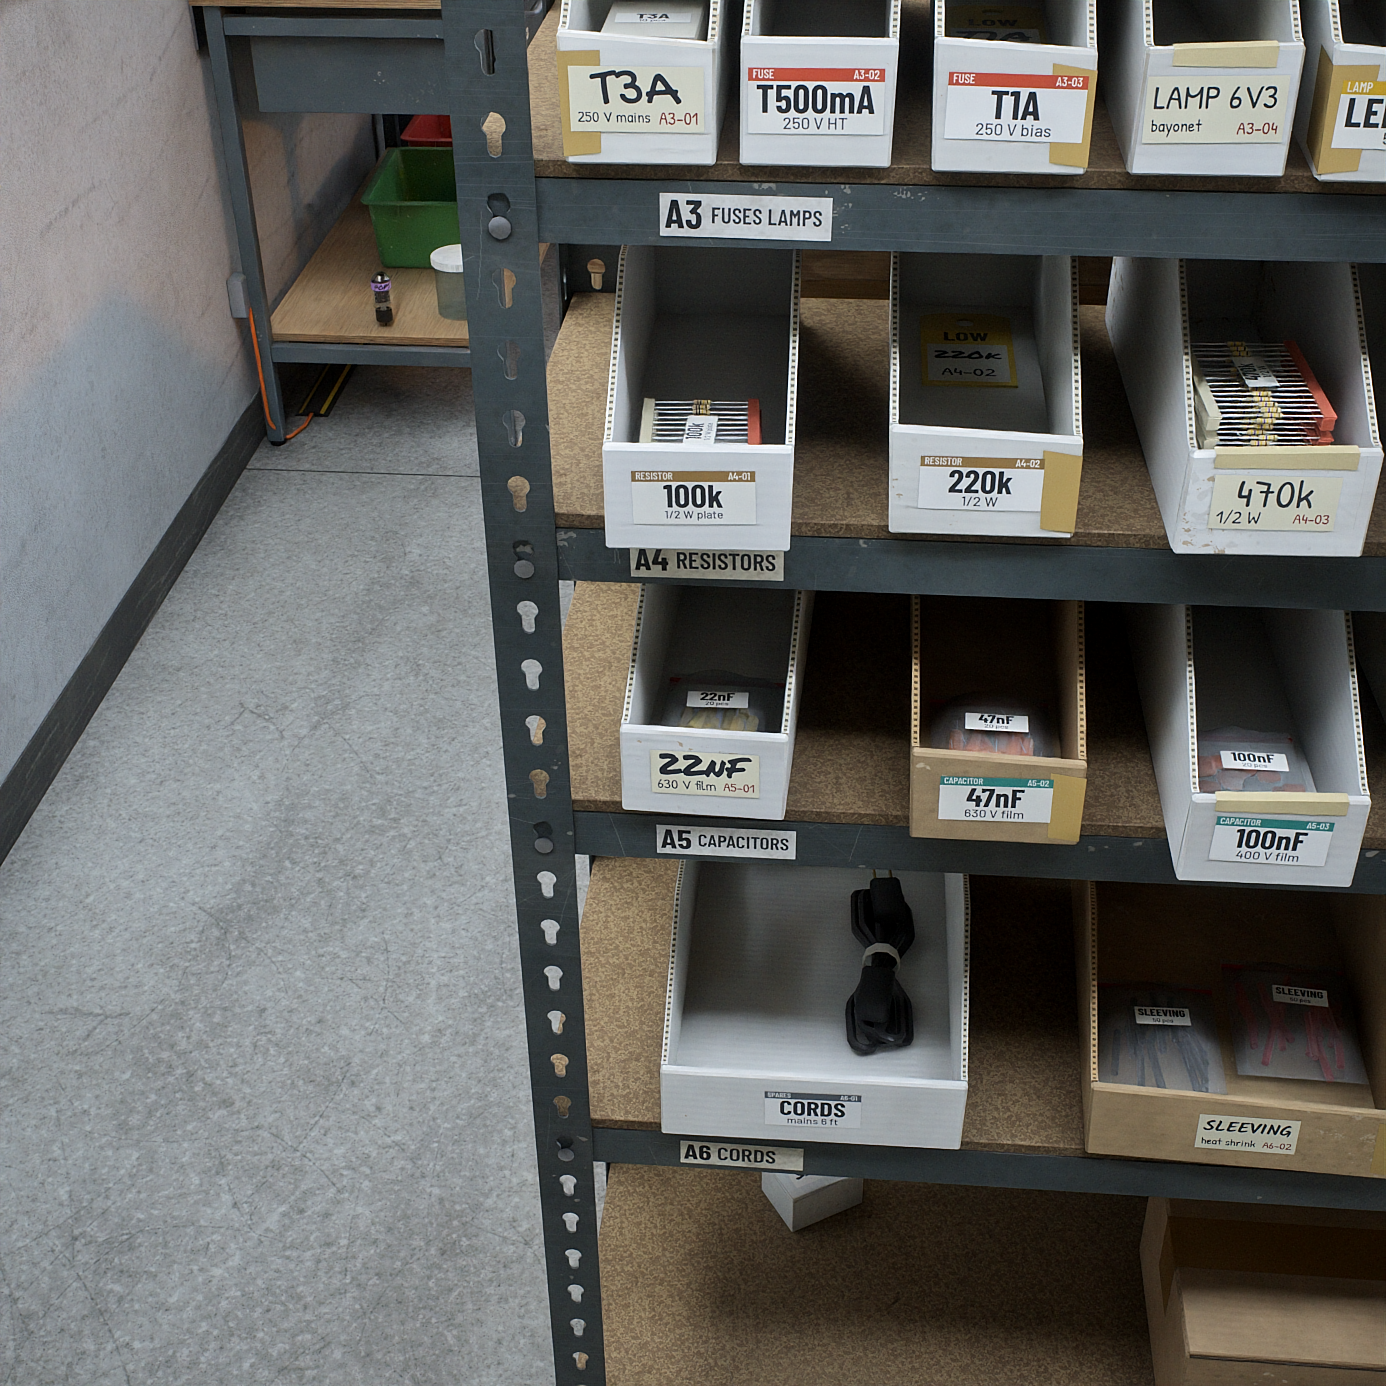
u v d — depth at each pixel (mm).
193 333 3473
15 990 2550
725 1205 1644
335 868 2754
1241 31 962
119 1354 2074
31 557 2833
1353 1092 1276
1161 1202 1500
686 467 950
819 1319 1546
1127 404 1112
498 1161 2295
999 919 1430
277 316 3821
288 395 4048
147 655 3226
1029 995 1362
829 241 914
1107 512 1005
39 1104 2379
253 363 3820
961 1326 1539
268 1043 2463
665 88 872
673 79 870
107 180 3054
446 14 867
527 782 1112
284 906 2686
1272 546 962
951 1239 1612
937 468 965
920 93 981
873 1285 1573
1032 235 903
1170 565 996
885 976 1321
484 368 965
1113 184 887
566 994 1204
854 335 1197
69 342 2935
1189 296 1198
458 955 2598
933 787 1063
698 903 1442
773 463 946
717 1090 1230
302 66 3456
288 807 2875
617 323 986
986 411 1097
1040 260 1161
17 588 2790
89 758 2983
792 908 1436
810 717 1185
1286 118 856
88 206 2984
